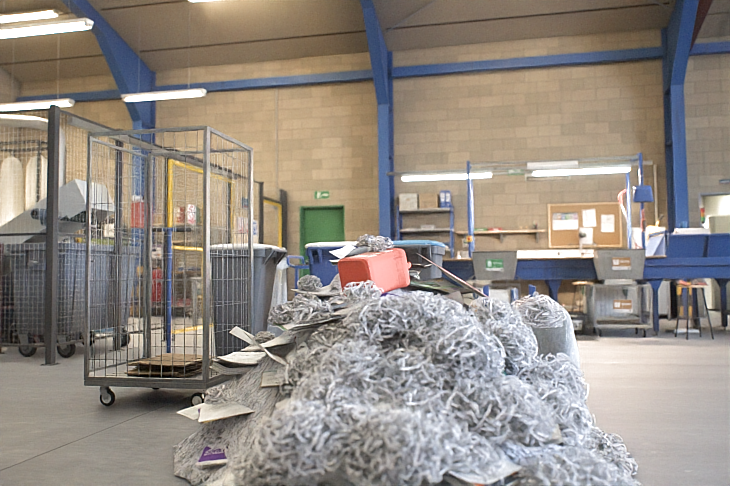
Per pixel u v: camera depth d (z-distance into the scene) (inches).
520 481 78.08
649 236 341.31
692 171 422.33
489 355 88.09
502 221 446.62
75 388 179.28
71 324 240.07
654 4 409.21
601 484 76.78
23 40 479.62
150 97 436.92
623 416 137.96
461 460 75.68
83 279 252.37
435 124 460.11
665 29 429.85
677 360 222.43
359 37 456.70
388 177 445.27
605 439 109.82
